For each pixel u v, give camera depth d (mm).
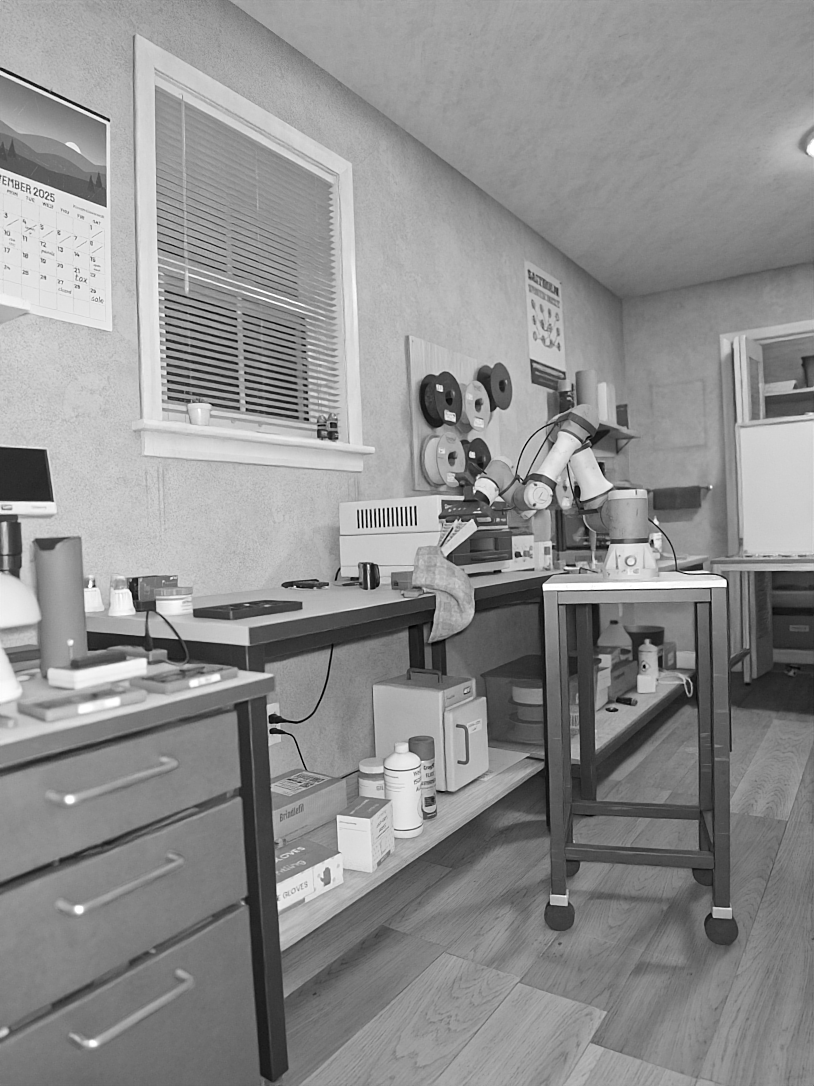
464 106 2443
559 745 1587
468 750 1893
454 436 2631
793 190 3120
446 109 2458
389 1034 1281
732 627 4337
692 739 3010
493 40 2095
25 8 1404
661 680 3427
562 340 3777
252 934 1154
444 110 2464
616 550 1649
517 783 2007
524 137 2658
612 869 1891
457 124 2556
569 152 2777
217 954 946
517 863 1957
